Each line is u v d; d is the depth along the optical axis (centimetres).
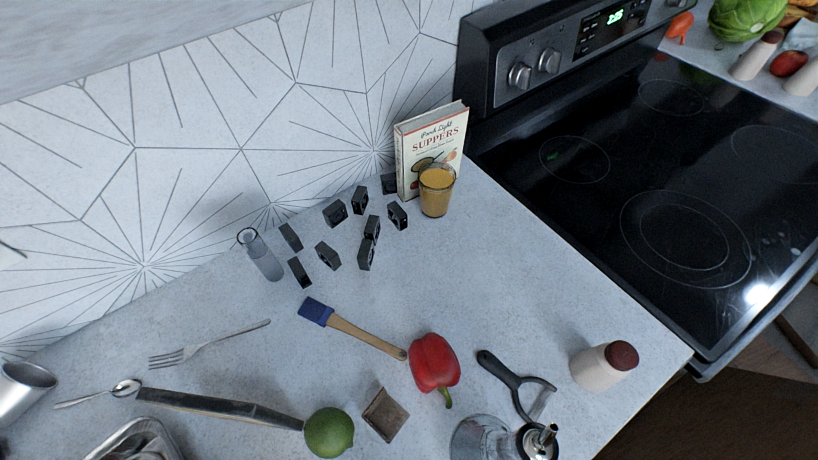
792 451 53.9
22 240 46.3
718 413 66.1
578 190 74.9
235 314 62.0
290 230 66.2
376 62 59.4
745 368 137.7
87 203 47.8
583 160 79.7
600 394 52.8
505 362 55.8
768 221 68.8
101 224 51.0
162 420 53.0
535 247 67.4
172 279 66.1
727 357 64.1
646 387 53.1
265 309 62.4
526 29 62.9
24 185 42.2
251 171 59.8
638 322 58.6
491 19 61.6
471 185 76.8
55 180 43.7
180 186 54.1
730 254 65.0
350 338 58.9
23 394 51.2
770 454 55.1
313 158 65.9
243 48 45.9
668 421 69.6
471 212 72.6
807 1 102.7
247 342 59.2
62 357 58.9
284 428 47.2
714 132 83.2
